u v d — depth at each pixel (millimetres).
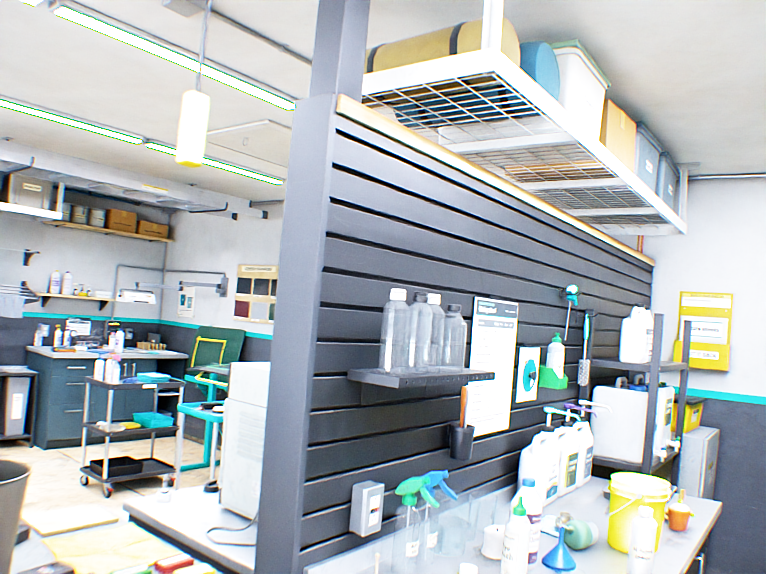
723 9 1690
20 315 5316
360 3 1393
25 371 5296
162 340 6859
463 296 1800
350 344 1395
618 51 2065
